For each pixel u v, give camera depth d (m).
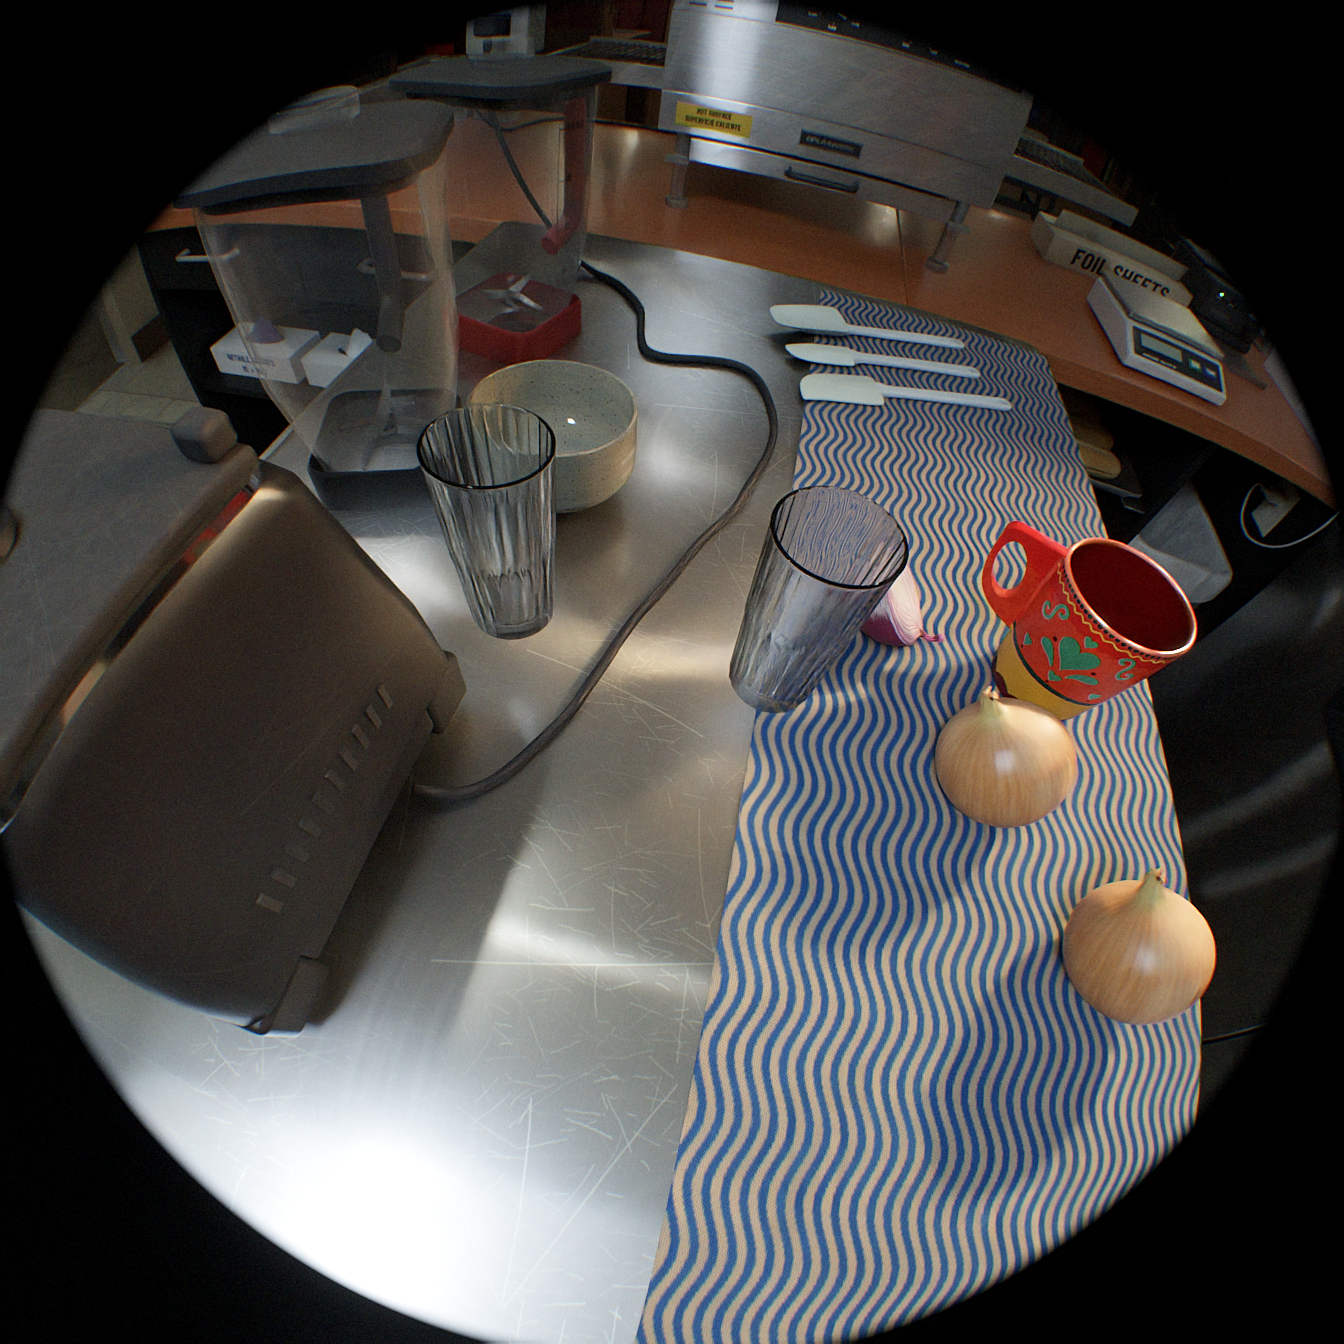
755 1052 0.289
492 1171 0.249
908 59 0.626
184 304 1.093
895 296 0.800
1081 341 0.823
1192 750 1.074
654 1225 0.245
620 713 0.383
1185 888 0.360
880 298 0.789
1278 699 0.891
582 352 0.597
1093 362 0.789
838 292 0.747
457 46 2.528
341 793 0.253
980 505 0.540
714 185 0.970
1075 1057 0.299
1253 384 0.903
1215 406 0.798
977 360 0.696
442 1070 0.270
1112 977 0.274
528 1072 0.274
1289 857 0.790
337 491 0.432
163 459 0.181
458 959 0.297
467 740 0.361
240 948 0.205
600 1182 0.252
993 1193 0.260
